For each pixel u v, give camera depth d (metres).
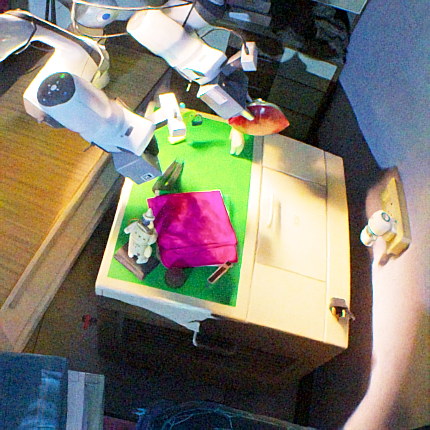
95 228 1.458
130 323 1.075
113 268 0.915
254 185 0.990
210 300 0.899
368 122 1.100
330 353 0.927
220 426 0.669
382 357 0.916
